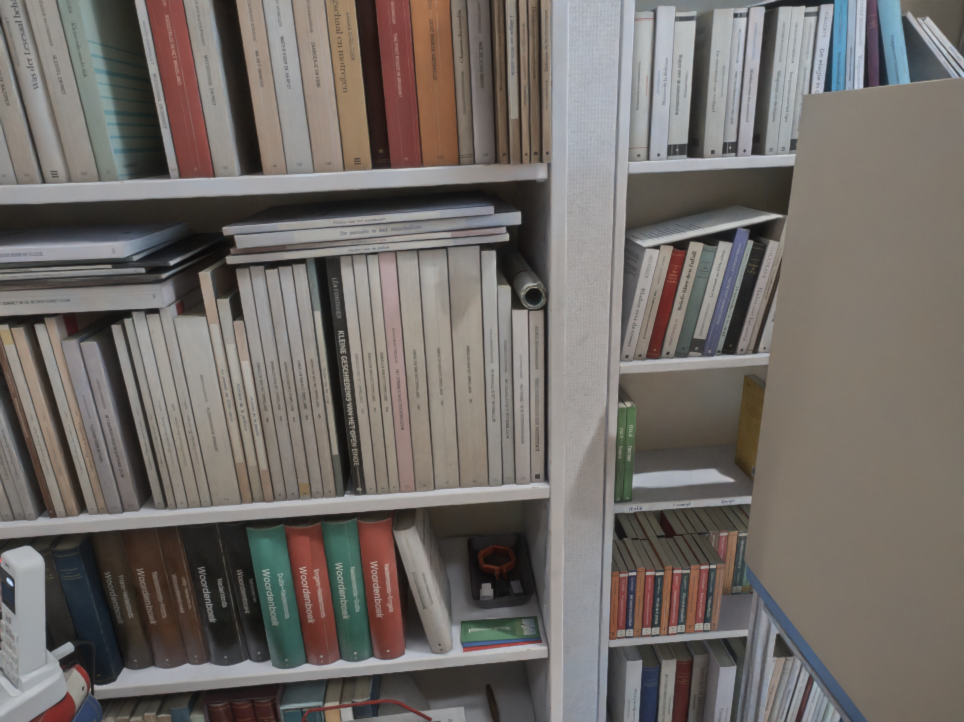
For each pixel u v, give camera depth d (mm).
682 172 1220
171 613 828
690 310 1110
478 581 982
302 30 592
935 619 622
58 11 573
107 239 667
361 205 757
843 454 743
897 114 626
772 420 893
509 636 872
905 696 670
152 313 674
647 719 1421
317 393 714
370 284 676
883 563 689
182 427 716
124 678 840
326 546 791
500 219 661
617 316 1086
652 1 1116
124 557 798
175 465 731
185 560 803
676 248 1117
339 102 615
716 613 1333
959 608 592
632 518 1452
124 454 725
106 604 820
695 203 1242
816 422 791
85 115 602
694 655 1369
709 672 1380
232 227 642
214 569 800
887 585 685
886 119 641
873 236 670
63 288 651
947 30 1168
